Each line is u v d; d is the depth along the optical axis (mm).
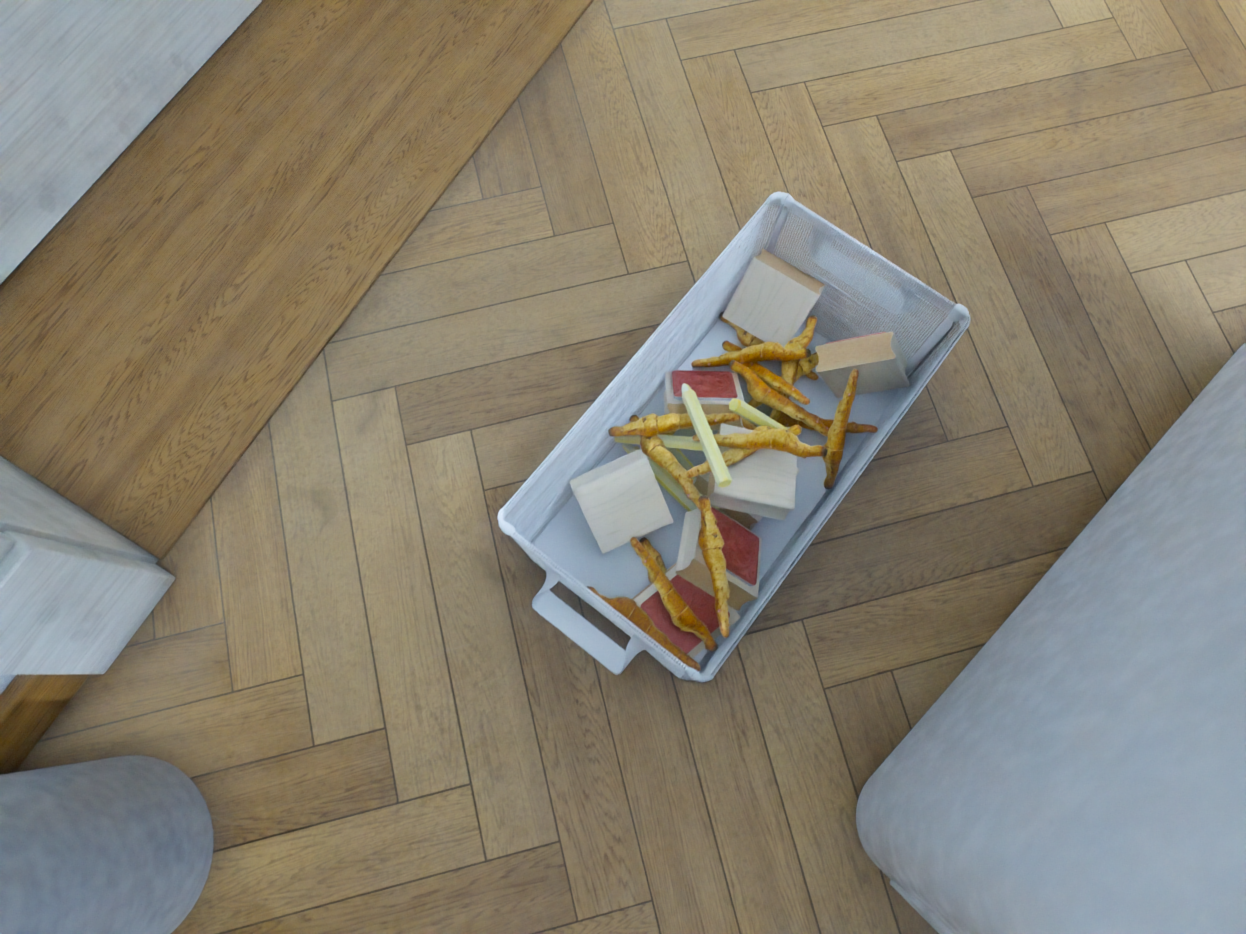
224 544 756
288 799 690
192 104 898
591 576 739
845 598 741
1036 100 904
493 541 756
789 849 679
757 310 765
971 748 550
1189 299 830
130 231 850
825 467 769
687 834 682
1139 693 430
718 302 829
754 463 691
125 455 777
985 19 938
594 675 721
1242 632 398
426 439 786
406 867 675
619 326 821
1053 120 896
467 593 742
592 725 708
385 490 771
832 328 805
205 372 803
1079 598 607
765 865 675
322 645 729
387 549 754
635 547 676
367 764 699
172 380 800
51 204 833
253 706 713
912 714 710
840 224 856
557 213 860
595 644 638
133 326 818
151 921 597
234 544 756
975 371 806
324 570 748
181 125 890
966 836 461
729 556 675
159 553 749
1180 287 834
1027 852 398
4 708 646
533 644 729
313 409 795
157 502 764
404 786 694
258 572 748
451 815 687
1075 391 800
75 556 609
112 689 717
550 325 821
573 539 749
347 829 683
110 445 780
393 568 749
